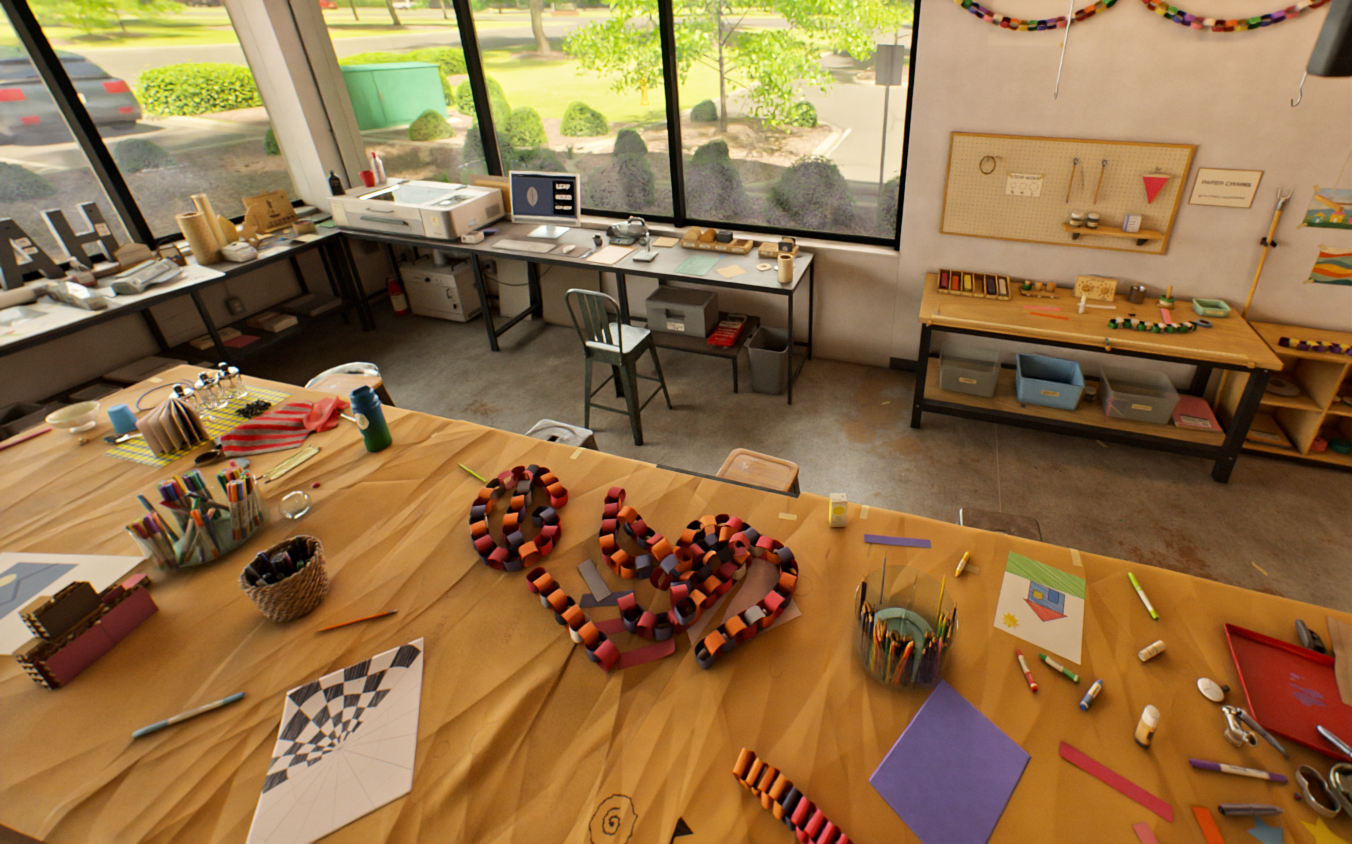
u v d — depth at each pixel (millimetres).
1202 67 3143
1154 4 3091
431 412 3922
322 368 4392
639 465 2201
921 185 3801
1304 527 3089
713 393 4125
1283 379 3545
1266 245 3331
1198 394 3750
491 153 4714
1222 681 1515
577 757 1352
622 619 1630
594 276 4782
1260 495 3279
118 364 3927
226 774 1352
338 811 1283
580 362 4471
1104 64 3257
